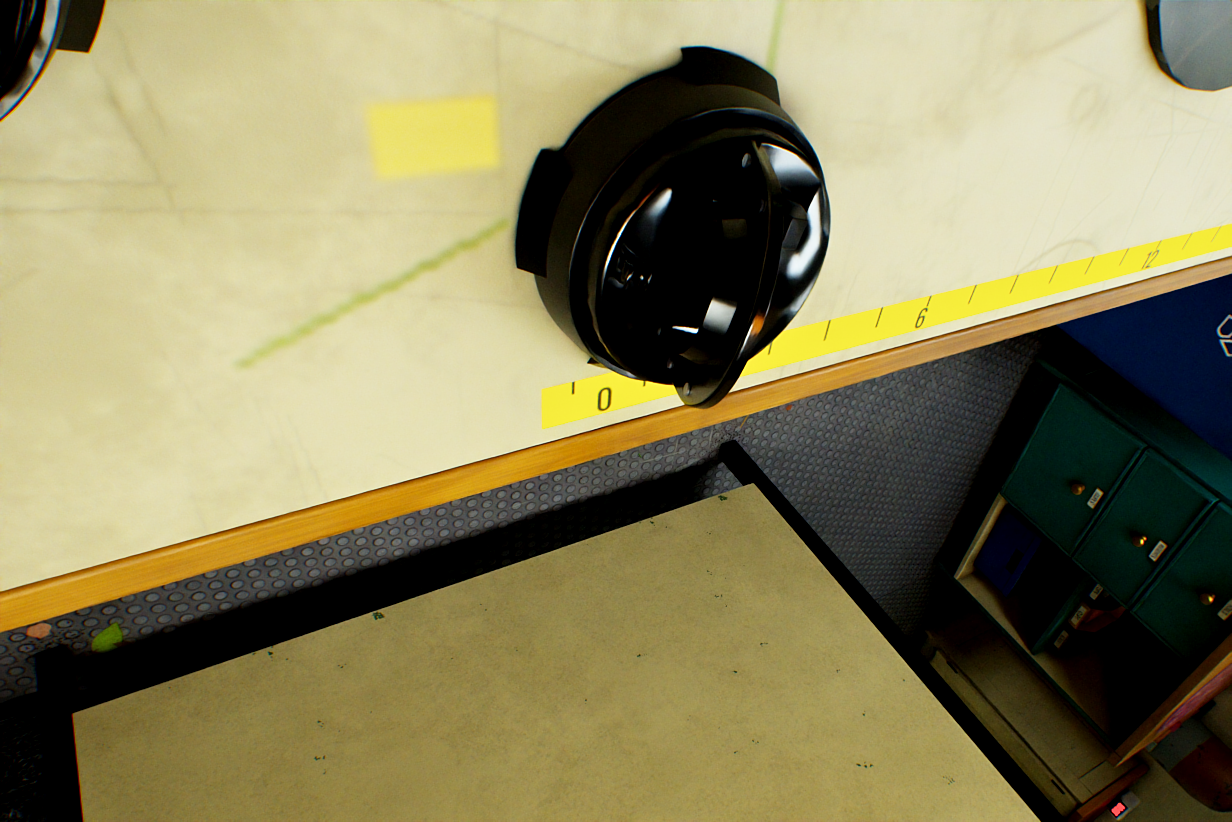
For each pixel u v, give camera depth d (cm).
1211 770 266.2
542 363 24.2
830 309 29.5
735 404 30.2
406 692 130.5
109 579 21.3
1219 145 36.3
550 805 120.8
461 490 25.8
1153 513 216.0
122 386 18.2
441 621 140.8
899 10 22.6
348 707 127.3
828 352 31.1
